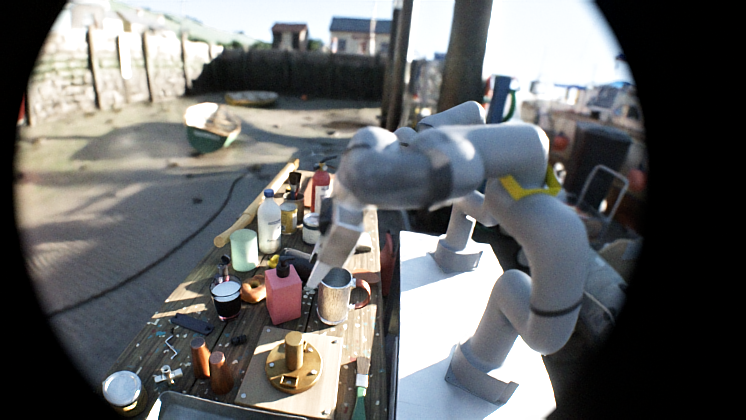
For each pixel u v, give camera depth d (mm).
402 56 7067
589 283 1210
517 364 516
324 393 530
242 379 559
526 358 604
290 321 722
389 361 1215
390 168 318
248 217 1061
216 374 503
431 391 537
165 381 506
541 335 360
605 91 3776
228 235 901
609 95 3667
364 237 1092
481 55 2294
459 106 750
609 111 3613
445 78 2526
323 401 514
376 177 321
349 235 392
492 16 2193
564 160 5219
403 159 320
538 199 346
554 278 316
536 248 322
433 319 727
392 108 7592
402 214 3193
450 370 579
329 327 712
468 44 2288
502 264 2310
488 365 515
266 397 512
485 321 516
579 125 3203
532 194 360
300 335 552
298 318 733
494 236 2766
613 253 1423
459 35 2317
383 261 1846
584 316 1149
